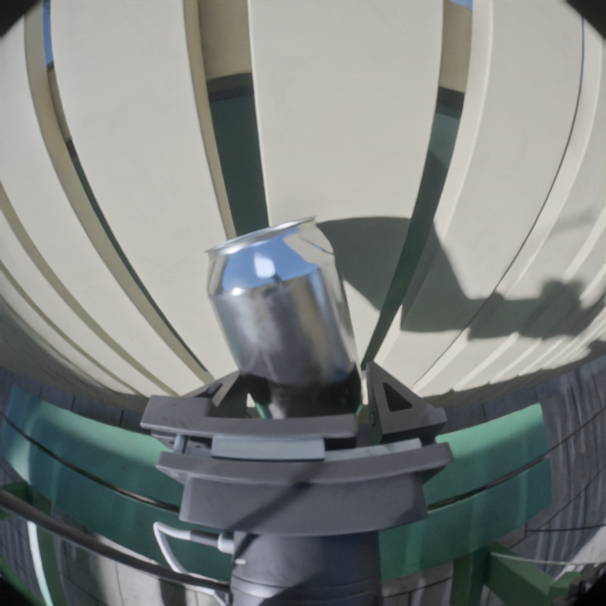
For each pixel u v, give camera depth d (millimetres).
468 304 231
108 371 421
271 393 112
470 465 311
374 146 115
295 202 146
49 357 388
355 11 52
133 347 302
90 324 267
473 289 211
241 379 134
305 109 99
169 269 187
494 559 172
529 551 285
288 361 103
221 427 82
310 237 101
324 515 57
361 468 65
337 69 81
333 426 79
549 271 183
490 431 342
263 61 77
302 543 51
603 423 495
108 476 298
